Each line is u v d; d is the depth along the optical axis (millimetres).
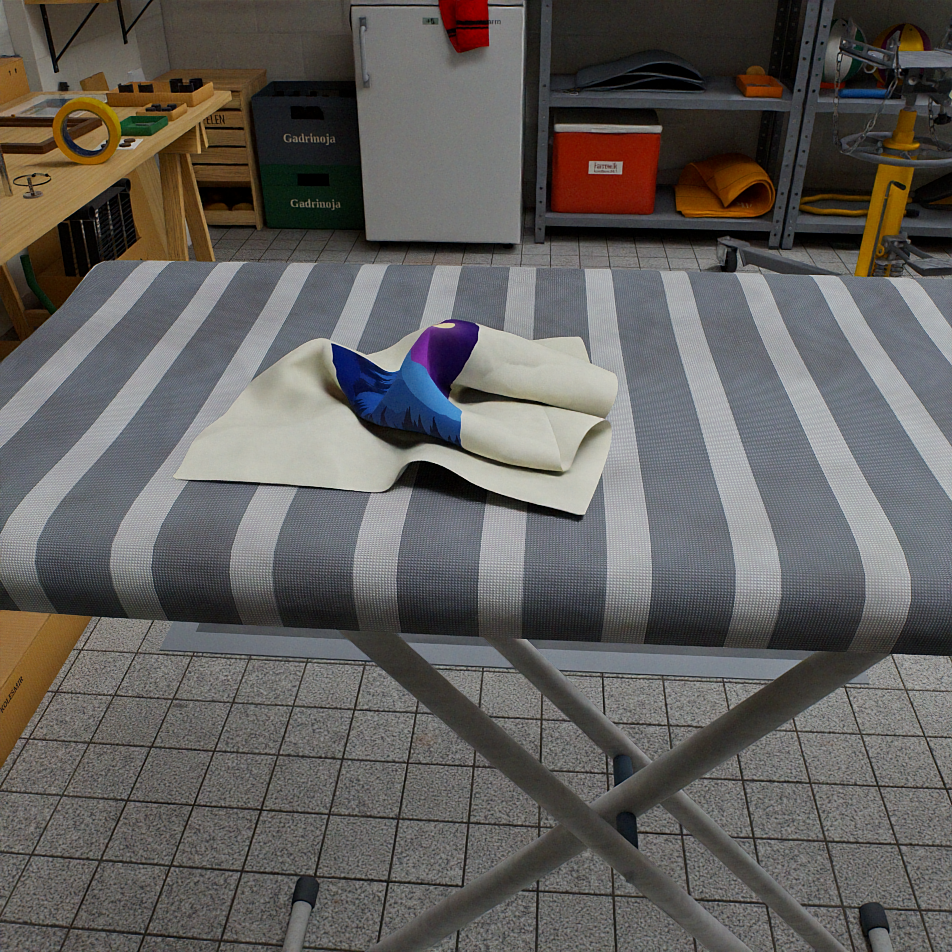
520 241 3474
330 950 1206
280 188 3515
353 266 755
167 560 451
